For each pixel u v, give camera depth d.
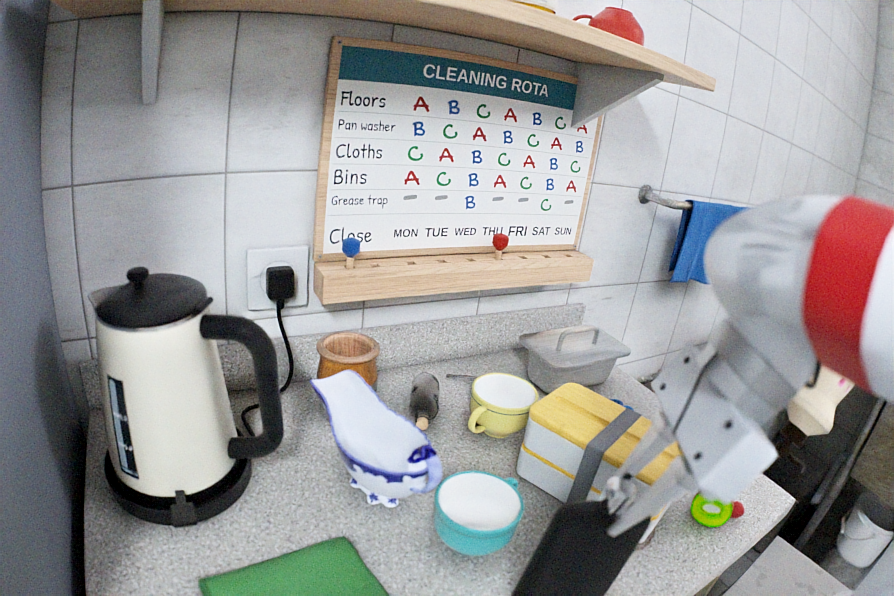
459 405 0.748
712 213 0.966
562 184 0.826
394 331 0.785
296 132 0.600
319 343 0.650
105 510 0.444
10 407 0.313
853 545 1.288
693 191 1.034
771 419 2.038
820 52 1.117
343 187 0.650
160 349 0.408
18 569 0.244
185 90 0.505
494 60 0.670
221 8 0.463
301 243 0.669
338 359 0.623
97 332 0.404
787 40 1.009
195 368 0.442
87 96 0.443
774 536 1.550
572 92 0.756
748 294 0.262
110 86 0.453
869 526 1.234
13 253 0.353
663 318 1.169
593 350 0.827
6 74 0.280
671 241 1.063
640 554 0.516
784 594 0.585
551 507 0.578
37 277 0.437
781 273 0.230
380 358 0.794
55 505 0.385
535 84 0.718
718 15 0.856
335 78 0.579
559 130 0.776
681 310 1.198
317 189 0.637
